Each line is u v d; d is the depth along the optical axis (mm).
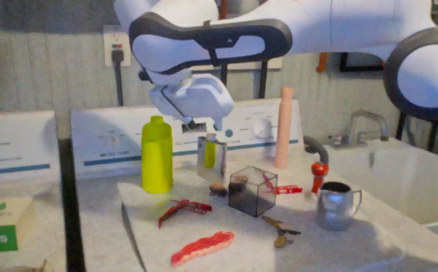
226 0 1148
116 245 728
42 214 824
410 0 475
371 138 1603
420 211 1511
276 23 518
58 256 692
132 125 1033
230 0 1194
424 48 425
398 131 1618
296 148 1222
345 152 1434
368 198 955
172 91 796
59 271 655
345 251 730
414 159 1525
